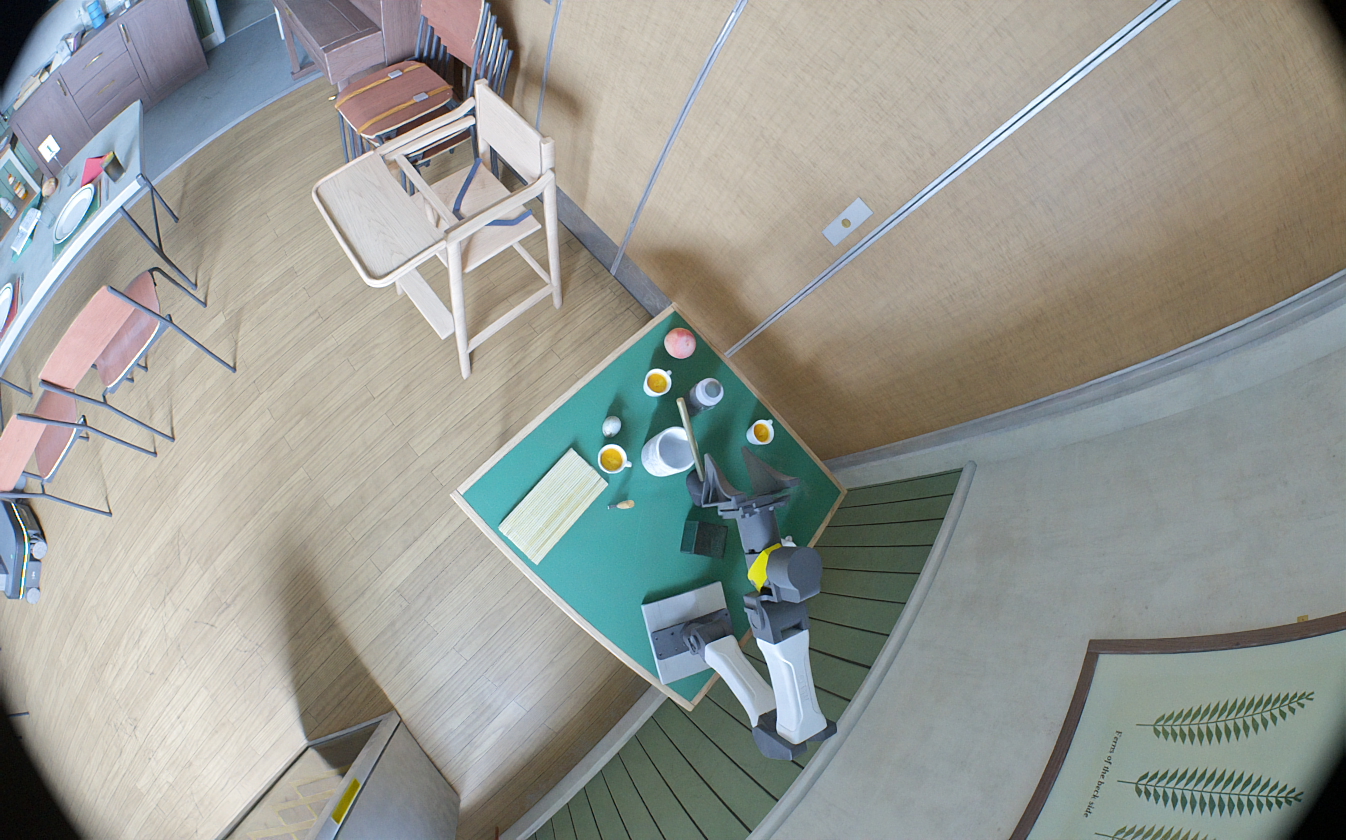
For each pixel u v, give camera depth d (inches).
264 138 52.49
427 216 39.09
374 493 49.96
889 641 33.07
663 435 37.15
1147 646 13.09
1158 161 14.81
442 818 31.52
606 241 67.94
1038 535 28.99
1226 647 7.75
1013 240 28.02
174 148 40.48
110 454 27.42
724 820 26.87
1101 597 19.31
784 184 40.39
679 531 37.97
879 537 48.85
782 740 19.45
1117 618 16.96
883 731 25.89
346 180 31.26
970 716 21.22
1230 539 11.55
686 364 43.33
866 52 25.69
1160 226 17.31
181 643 27.34
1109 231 21.07
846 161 34.21
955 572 34.54
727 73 34.84
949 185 29.17
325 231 55.59
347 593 44.10
